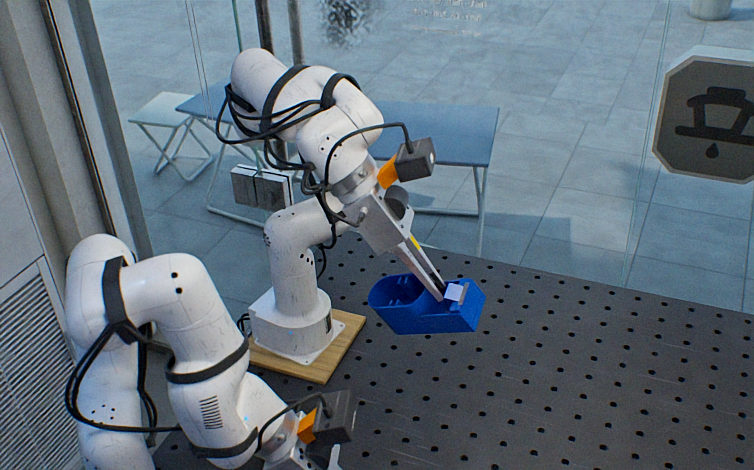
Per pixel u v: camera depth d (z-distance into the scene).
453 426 1.323
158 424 2.458
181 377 0.910
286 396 1.395
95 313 0.858
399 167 1.061
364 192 1.090
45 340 2.027
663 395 1.360
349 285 1.645
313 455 1.062
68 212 2.326
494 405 1.357
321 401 1.010
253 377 1.034
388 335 1.514
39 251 1.938
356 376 1.428
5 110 2.140
